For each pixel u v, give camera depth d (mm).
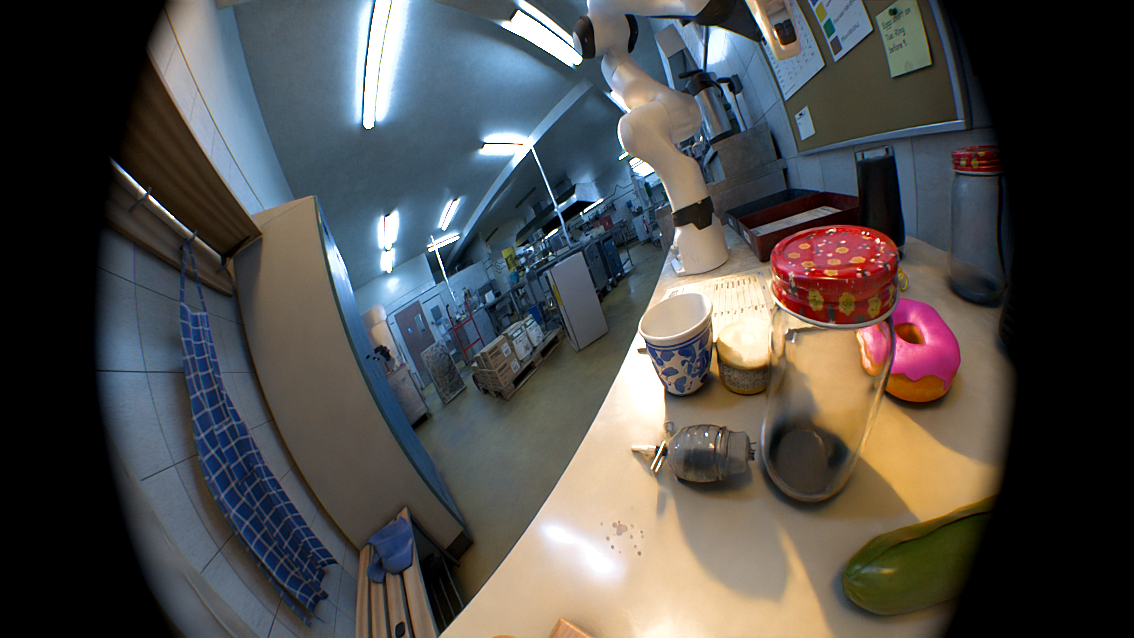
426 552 634
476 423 2089
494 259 11049
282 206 332
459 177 3569
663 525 106
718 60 595
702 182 375
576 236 11551
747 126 667
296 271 417
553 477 1077
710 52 626
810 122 188
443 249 6717
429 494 745
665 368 189
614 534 120
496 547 775
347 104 858
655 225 5716
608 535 121
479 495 1151
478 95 1997
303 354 427
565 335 3115
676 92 332
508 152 3803
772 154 463
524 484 1115
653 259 4253
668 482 132
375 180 1987
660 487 133
